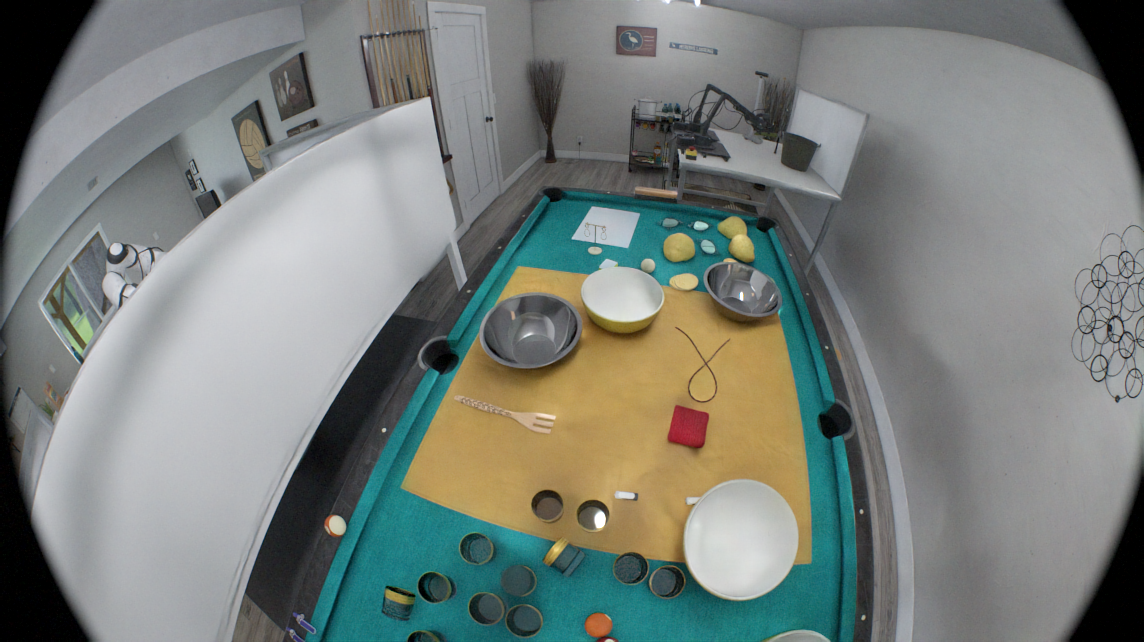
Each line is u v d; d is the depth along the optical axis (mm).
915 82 970
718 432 820
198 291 348
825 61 2054
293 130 1576
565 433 835
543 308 1062
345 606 467
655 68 3292
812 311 1086
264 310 526
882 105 1398
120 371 168
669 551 615
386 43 1328
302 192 571
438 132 2155
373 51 1306
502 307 1021
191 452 316
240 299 457
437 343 1010
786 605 480
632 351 1022
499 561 604
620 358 1004
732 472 738
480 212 3236
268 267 521
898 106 1222
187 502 276
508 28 2650
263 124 1555
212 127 1551
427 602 518
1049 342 334
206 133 1599
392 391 1508
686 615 506
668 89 3456
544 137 4316
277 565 800
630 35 3021
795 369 952
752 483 611
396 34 1363
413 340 1748
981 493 553
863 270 1891
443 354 1053
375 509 661
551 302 1045
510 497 713
